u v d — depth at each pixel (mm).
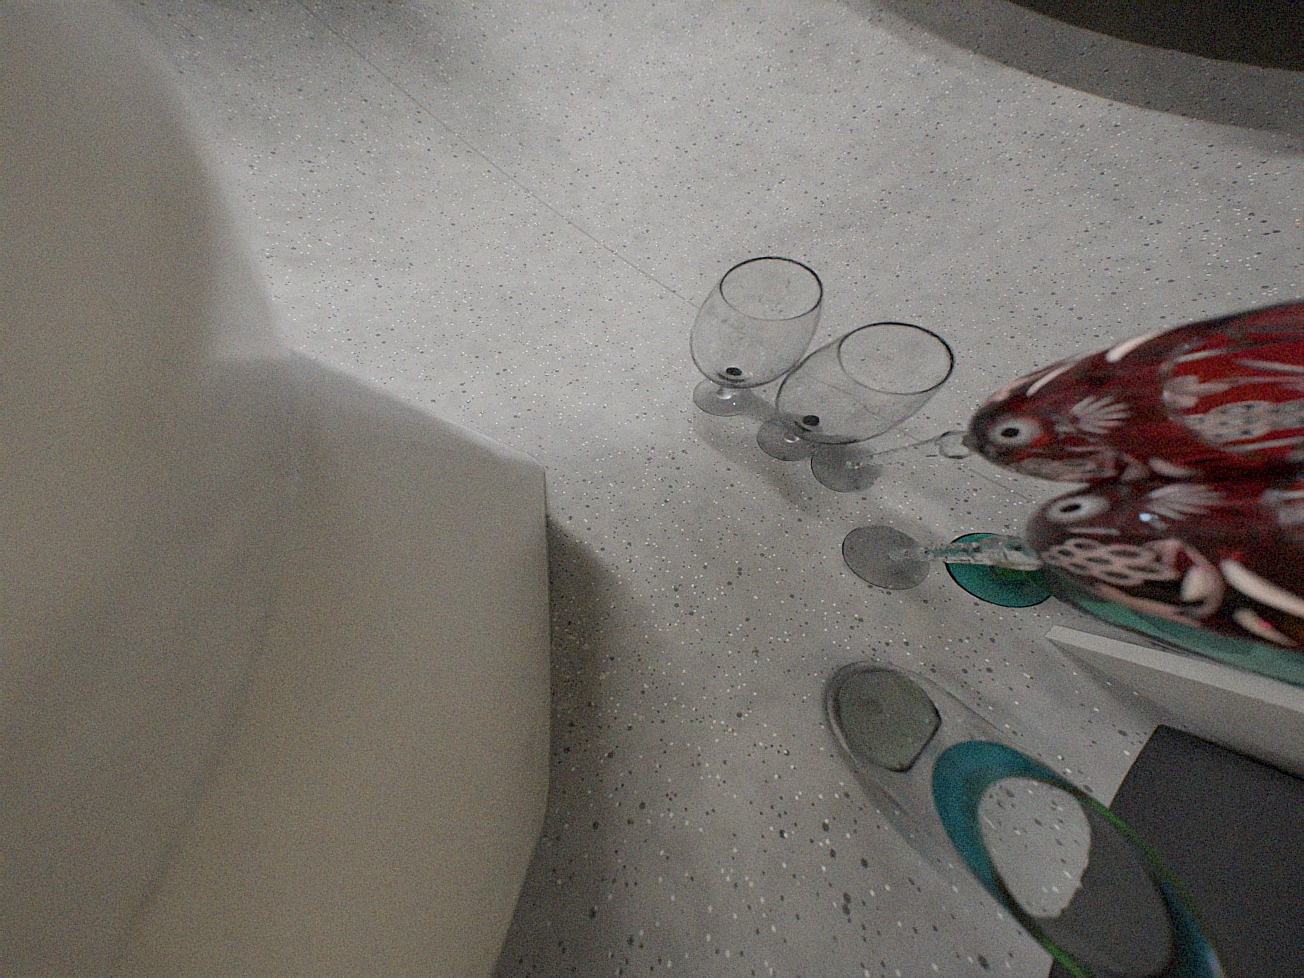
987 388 360
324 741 103
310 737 100
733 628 281
